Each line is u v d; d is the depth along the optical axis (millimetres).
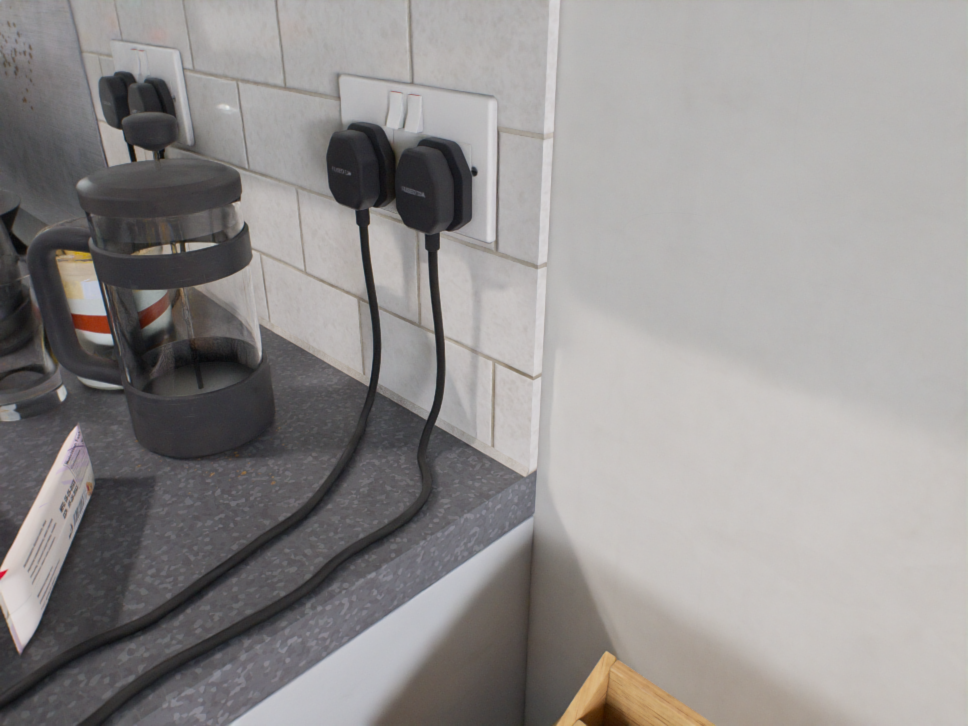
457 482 494
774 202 332
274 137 596
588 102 385
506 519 502
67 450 450
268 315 707
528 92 398
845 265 319
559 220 425
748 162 334
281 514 464
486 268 467
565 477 493
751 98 324
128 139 451
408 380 571
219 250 466
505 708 594
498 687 574
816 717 409
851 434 341
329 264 599
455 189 436
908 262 301
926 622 345
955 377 302
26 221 986
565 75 390
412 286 529
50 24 854
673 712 376
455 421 545
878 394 327
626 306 410
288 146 585
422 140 443
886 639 363
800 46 303
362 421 550
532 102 398
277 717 401
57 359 532
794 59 306
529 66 392
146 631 380
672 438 417
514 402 490
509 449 510
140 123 443
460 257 481
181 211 441
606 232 404
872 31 283
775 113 319
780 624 406
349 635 422
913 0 271
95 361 539
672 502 433
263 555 431
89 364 536
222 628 382
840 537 363
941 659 346
